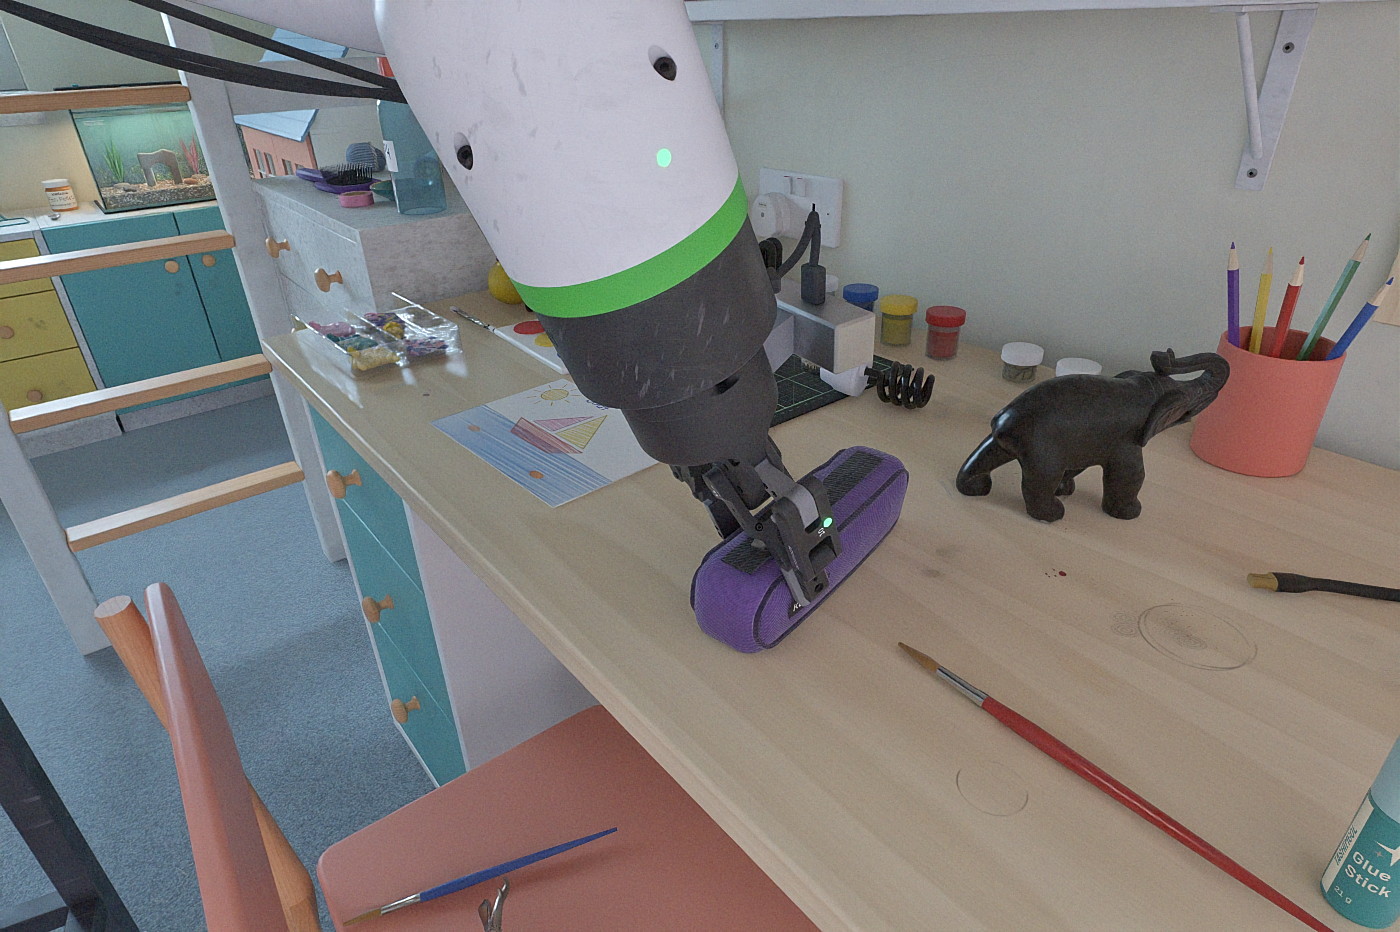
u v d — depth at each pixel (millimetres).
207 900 329
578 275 296
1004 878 343
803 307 391
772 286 379
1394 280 617
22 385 2174
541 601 517
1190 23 678
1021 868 347
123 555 1833
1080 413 544
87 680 1479
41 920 867
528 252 296
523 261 302
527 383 833
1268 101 650
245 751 1322
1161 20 693
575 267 294
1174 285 753
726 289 320
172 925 1066
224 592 1701
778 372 833
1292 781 382
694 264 303
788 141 1066
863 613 498
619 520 598
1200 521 576
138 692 1448
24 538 1406
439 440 723
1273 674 443
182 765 390
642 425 374
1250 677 442
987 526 578
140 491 2090
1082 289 822
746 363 361
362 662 1501
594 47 249
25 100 1203
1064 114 781
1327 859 347
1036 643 470
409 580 883
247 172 1417
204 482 2123
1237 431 621
